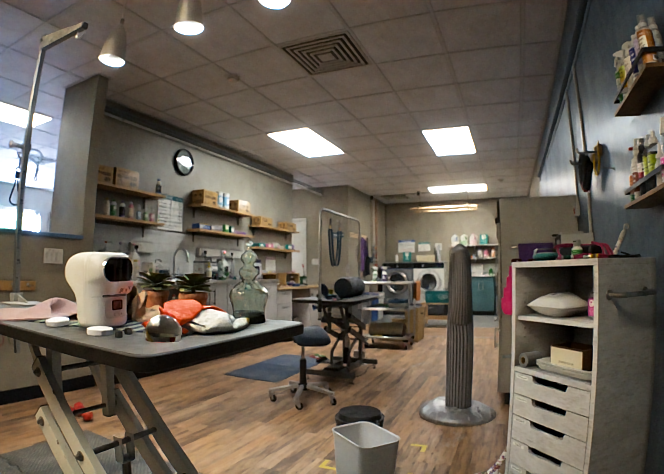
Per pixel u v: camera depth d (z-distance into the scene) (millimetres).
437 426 2595
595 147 2023
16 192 7834
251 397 3275
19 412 2376
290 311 6255
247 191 6344
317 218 8758
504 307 1532
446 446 2258
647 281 1189
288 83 3836
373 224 9989
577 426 1130
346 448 1710
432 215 10455
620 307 1137
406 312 6062
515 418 1411
